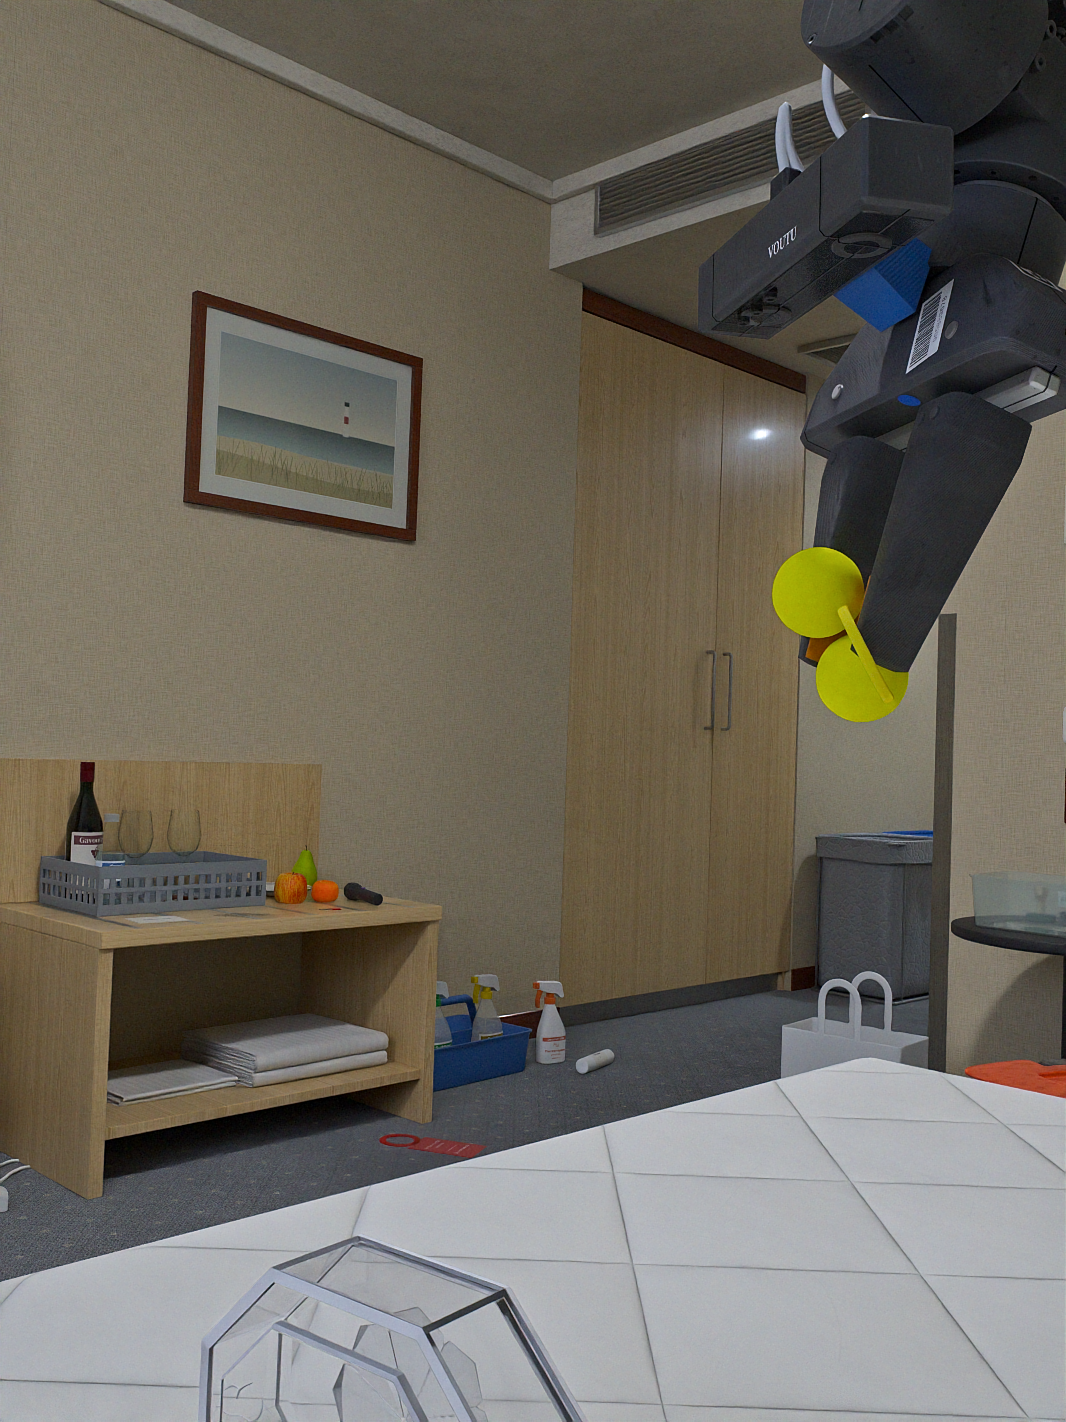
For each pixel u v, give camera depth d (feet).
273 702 10.948
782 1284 1.735
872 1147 2.363
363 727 11.603
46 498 9.583
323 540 11.299
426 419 12.103
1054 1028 9.321
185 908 9.251
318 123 11.255
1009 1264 1.832
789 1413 1.394
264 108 10.877
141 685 10.112
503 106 11.612
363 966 10.545
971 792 9.837
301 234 11.135
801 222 1.371
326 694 11.324
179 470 10.336
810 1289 1.722
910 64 1.367
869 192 1.250
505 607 12.808
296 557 11.106
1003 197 1.433
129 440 10.039
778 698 16.039
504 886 12.805
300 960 11.141
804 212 1.365
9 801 9.331
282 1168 8.823
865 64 1.379
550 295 13.236
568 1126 10.043
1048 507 9.529
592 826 13.708
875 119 1.255
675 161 12.055
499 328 12.745
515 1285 1.701
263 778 10.806
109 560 9.926
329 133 11.336
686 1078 11.657
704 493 15.014
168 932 8.443
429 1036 10.018
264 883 9.706
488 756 12.653
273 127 10.938
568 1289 1.694
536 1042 12.084
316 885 10.040
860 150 1.256
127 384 10.026
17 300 9.430
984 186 1.442
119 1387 1.399
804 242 1.364
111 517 9.937
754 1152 2.308
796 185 1.385
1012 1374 1.502
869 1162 2.274
